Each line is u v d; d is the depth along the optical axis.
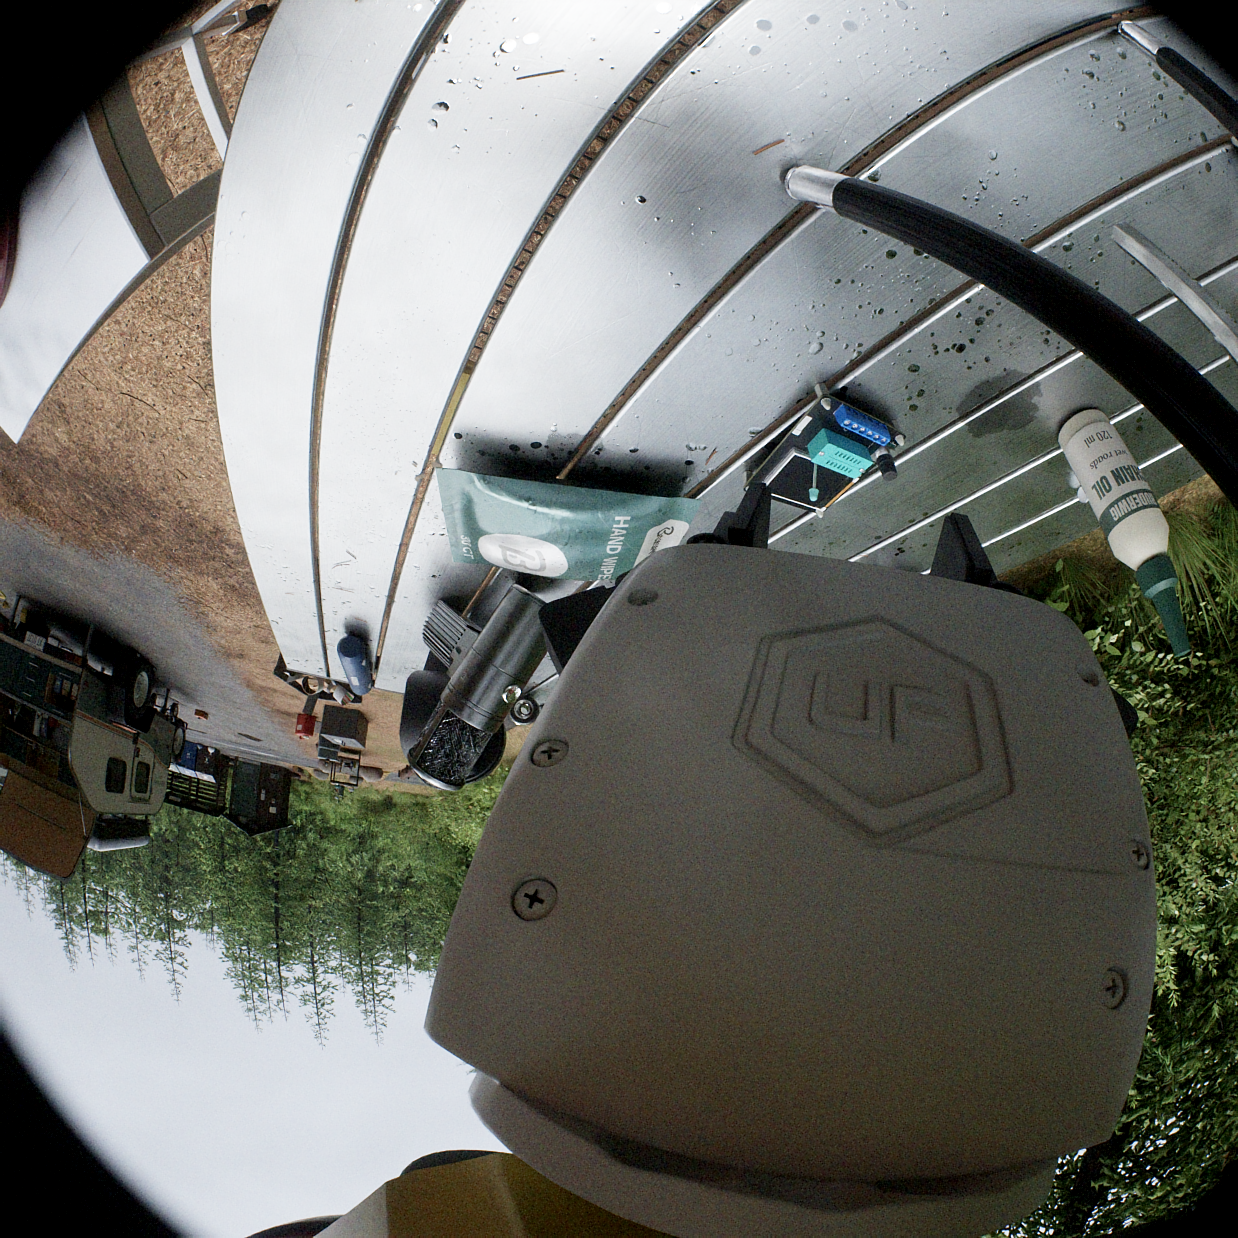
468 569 0.358
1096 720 0.055
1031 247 0.120
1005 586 0.109
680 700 0.064
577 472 0.265
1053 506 0.283
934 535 0.327
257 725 5.306
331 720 3.796
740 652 0.070
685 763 0.056
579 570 0.301
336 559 0.328
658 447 0.249
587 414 0.224
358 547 0.316
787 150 0.105
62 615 1.721
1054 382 0.183
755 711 0.061
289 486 0.242
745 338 0.185
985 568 0.110
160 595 1.692
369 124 0.075
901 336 0.178
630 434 0.239
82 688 1.704
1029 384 0.189
